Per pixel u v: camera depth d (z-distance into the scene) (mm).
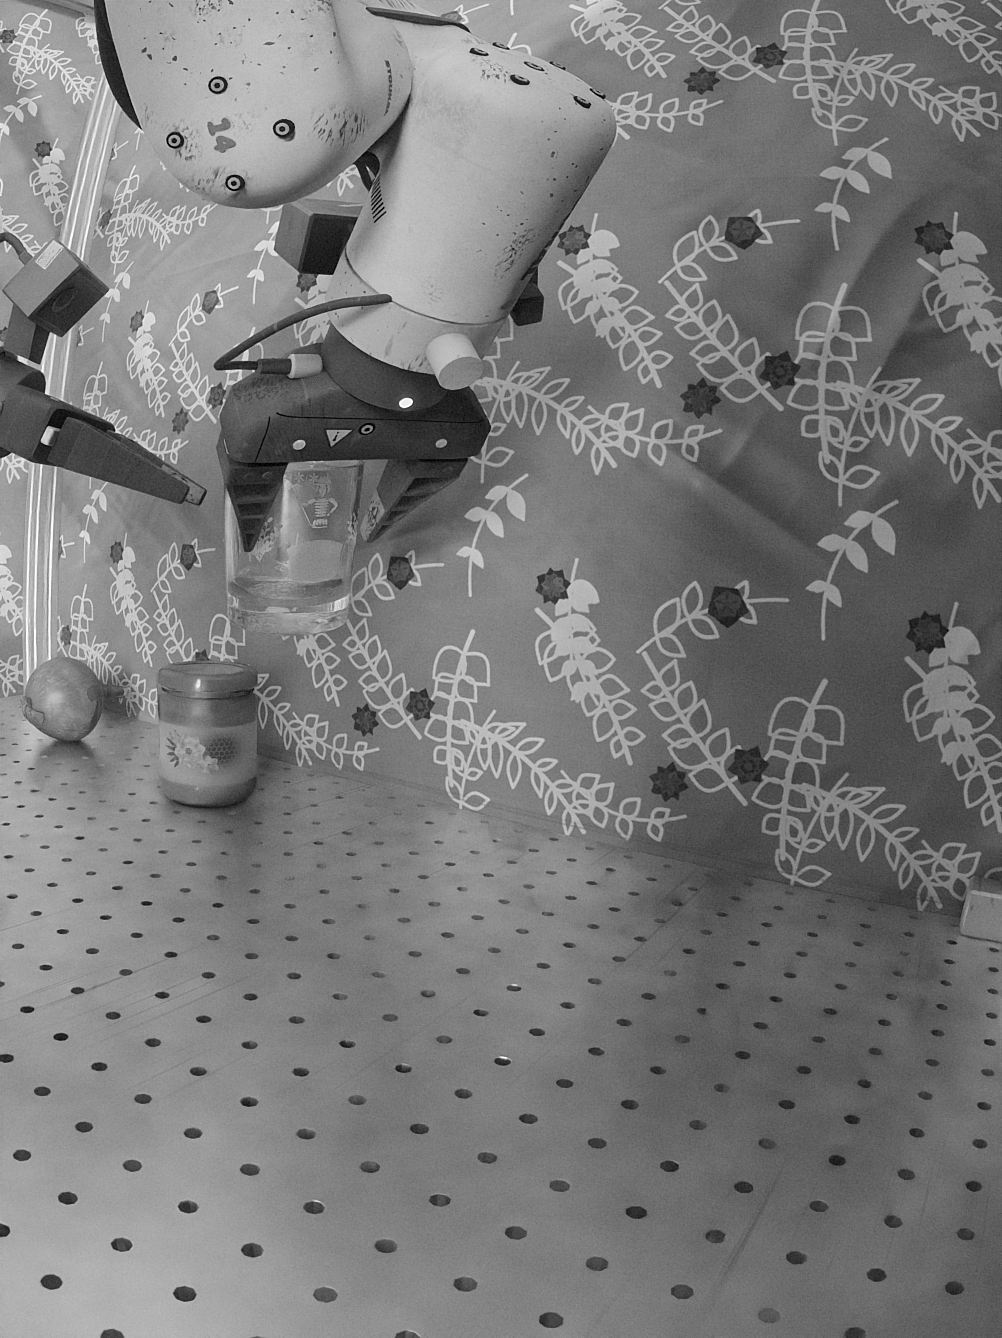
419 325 317
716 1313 171
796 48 399
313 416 366
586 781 544
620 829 535
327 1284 179
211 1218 198
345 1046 305
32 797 532
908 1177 223
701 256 461
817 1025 323
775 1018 330
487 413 550
